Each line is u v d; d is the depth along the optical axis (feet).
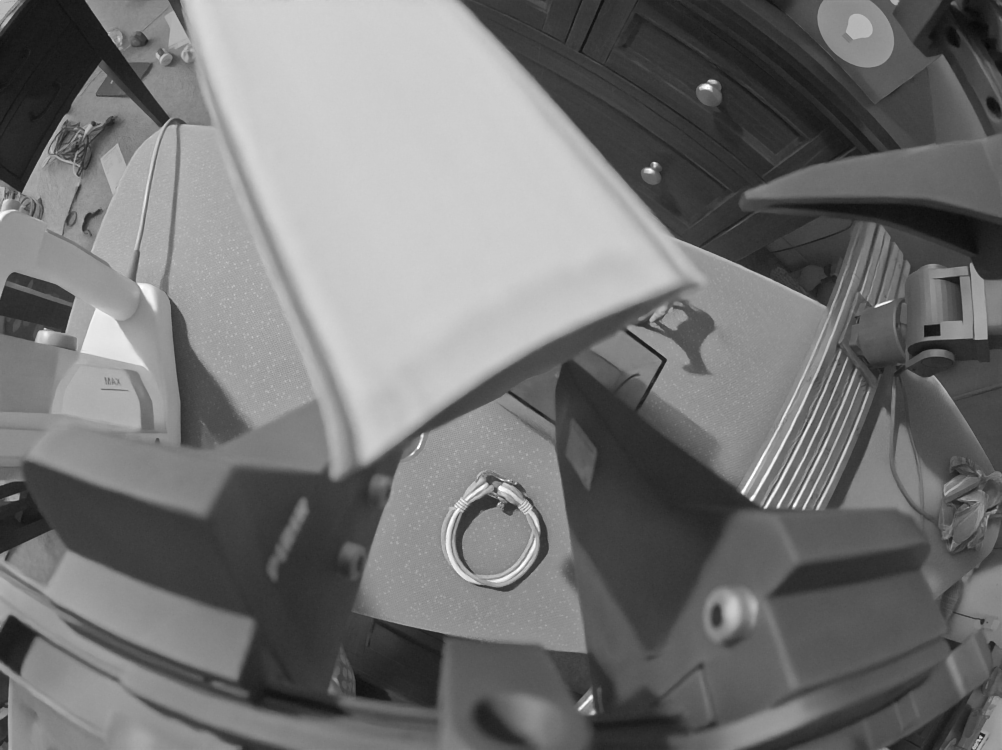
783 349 1.302
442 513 1.128
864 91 1.067
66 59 1.874
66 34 1.716
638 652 0.201
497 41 1.971
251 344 1.106
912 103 1.138
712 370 1.258
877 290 1.302
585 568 0.279
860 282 1.290
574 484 0.309
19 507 1.454
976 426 2.093
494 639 1.113
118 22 3.560
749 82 1.418
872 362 1.165
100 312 0.960
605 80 1.877
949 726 1.806
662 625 0.185
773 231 2.068
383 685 2.069
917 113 1.135
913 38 0.201
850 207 0.260
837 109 1.170
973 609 3.245
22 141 1.860
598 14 1.526
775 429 1.236
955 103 1.540
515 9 1.710
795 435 1.170
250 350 1.104
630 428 0.264
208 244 1.112
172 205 1.106
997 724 1.742
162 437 0.949
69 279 0.702
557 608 1.138
